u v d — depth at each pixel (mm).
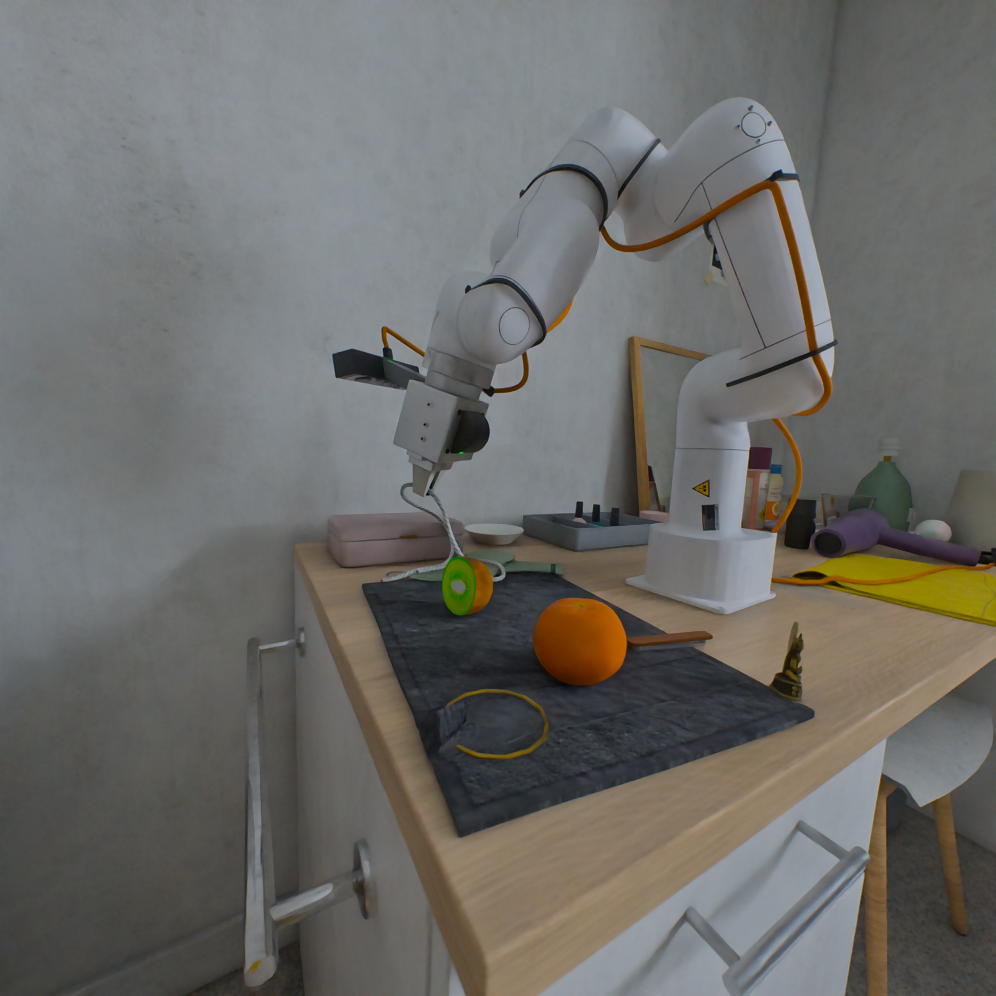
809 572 604
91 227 545
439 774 204
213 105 590
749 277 359
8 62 494
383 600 436
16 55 496
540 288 383
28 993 609
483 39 766
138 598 616
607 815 189
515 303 378
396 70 701
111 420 578
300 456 700
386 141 706
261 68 612
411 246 748
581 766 213
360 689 280
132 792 642
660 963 239
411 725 245
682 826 185
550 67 838
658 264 1050
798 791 232
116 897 648
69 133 525
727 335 1220
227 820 713
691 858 185
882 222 1213
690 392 488
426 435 448
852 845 377
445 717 226
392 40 692
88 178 538
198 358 617
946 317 1107
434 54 727
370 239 713
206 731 681
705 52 1041
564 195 411
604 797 199
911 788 611
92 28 524
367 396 742
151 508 611
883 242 1212
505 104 802
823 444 1350
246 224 625
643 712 261
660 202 411
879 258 1221
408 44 705
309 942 616
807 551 812
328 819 419
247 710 422
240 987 714
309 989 633
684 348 1135
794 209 348
